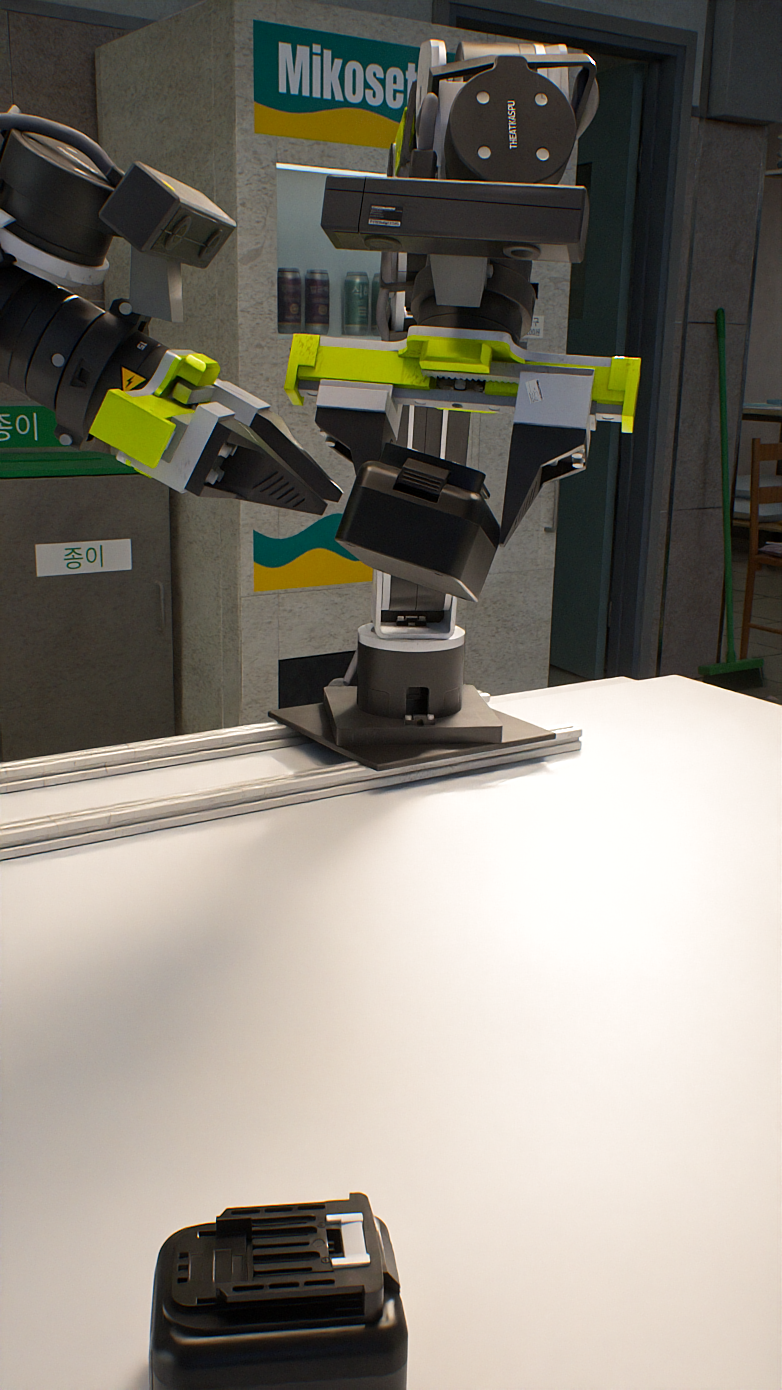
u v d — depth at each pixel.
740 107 4.229
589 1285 0.520
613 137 4.358
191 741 1.140
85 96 3.199
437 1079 0.661
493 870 0.925
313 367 0.717
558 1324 0.499
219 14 2.629
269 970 0.771
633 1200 0.572
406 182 0.629
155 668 3.133
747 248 4.493
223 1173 0.584
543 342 3.166
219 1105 0.635
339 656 3.052
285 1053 0.682
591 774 1.138
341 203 0.634
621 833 1.001
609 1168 0.593
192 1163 0.590
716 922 0.849
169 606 3.117
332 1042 0.693
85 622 3.012
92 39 3.180
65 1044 0.687
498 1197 0.571
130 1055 0.677
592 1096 0.649
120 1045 0.687
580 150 4.519
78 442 0.675
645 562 4.561
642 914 0.858
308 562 2.946
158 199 0.593
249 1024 0.710
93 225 0.630
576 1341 0.491
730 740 1.246
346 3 3.516
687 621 4.746
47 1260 0.528
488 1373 0.475
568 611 4.849
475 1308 0.506
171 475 0.620
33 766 1.066
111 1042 0.689
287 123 2.689
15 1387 0.465
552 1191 0.576
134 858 0.933
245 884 0.892
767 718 1.323
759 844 0.985
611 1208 0.566
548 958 0.794
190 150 2.806
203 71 2.714
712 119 4.290
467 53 0.714
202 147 2.760
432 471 0.638
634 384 0.684
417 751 1.102
